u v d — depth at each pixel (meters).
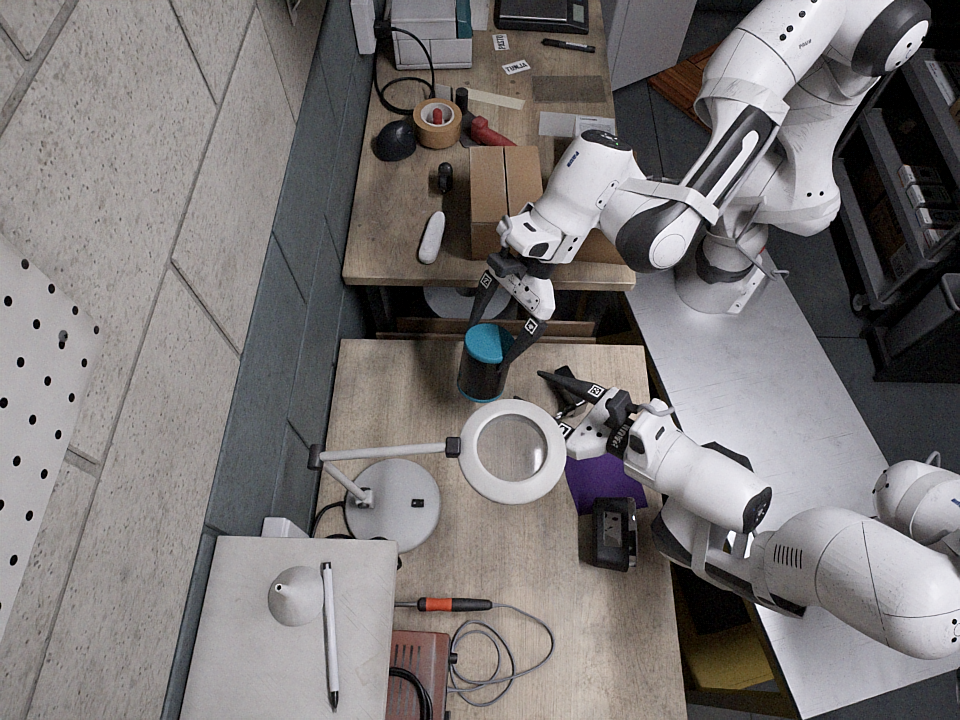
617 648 0.961
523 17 1.559
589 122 1.295
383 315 1.388
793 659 1.027
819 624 1.054
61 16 0.402
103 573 0.460
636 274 1.406
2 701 0.358
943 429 1.982
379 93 1.459
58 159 0.400
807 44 0.739
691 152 2.568
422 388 1.173
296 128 0.921
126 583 0.491
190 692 0.586
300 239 0.948
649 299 1.374
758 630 1.077
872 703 1.602
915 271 1.853
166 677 0.556
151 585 0.529
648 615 0.985
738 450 1.206
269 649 0.606
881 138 2.077
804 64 0.757
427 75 1.502
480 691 0.930
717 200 0.785
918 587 0.531
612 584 1.007
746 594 0.718
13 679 0.367
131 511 0.497
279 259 0.851
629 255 0.804
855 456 1.203
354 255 1.235
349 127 1.267
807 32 0.733
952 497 0.756
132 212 0.489
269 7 0.783
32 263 0.349
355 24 1.273
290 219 0.896
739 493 0.746
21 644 0.374
